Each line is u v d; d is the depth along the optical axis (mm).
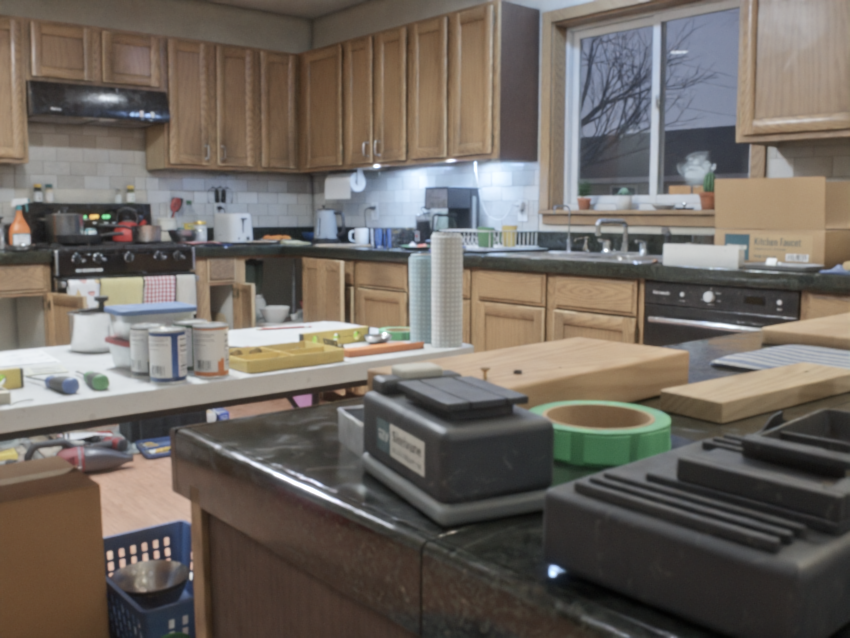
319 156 5259
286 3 5326
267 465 576
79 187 4872
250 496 580
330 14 5601
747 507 363
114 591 2026
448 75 4329
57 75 4427
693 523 344
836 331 1101
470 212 4522
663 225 3761
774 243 2949
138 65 4714
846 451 549
